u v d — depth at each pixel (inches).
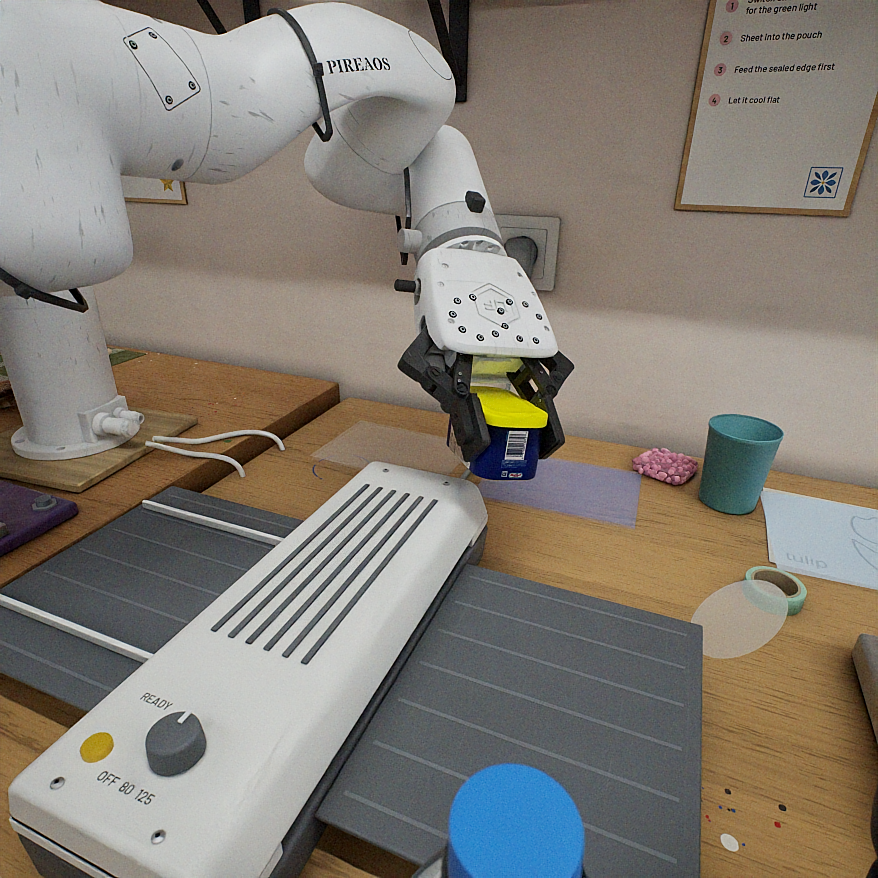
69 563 17.57
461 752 12.15
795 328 24.81
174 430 27.11
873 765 13.69
